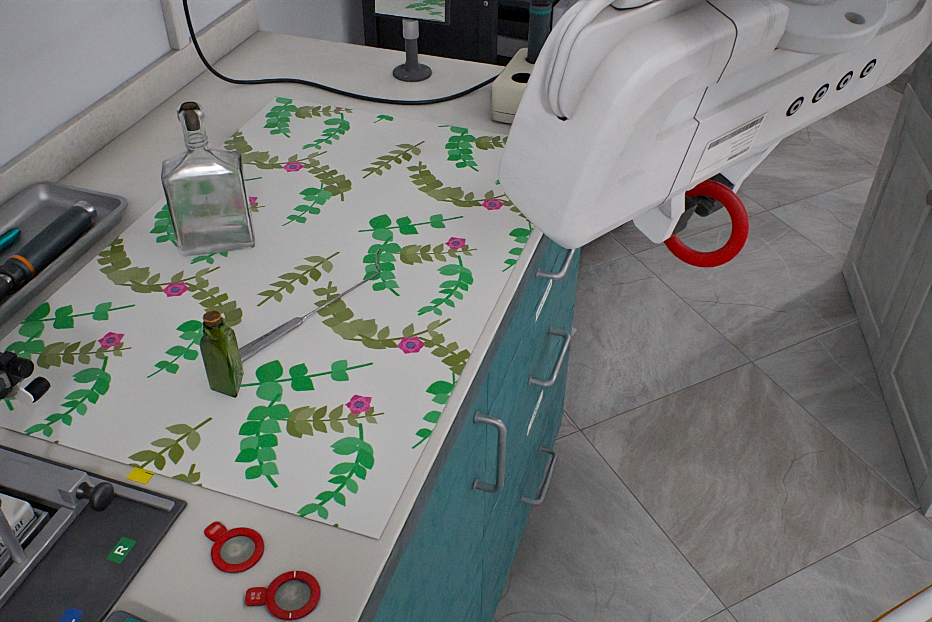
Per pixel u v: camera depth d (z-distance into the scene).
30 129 0.995
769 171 2.600
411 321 0.836
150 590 0.614
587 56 0.233
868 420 1.828
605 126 0.243
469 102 1.191
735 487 1.692
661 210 0.346
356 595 0.611
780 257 2.269
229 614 0.600
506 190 0.286
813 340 2.021
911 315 1.771
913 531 1.614
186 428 0.730
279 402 0.753
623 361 1.965
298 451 0.711
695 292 2.156
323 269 0.899
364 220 0.968
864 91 0.351
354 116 1.156
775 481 1.703
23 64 0.966
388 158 1.072
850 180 2.562
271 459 0.704
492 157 1.074
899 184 1.894
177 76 1.206
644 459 1.745
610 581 1.532
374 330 0.826
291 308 0.850
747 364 1.958
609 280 2.193
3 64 0.940
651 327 2.054
